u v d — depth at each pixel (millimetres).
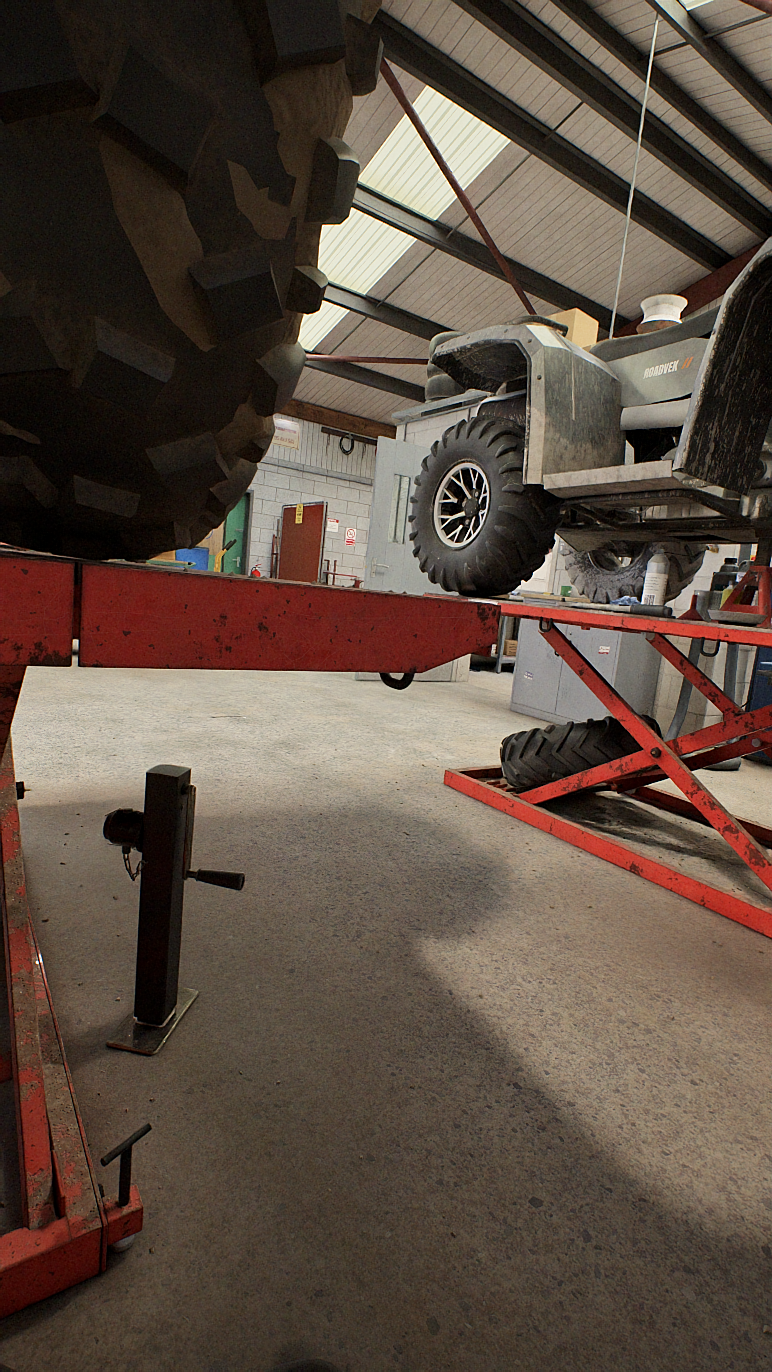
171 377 341
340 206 318
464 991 1435
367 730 3912
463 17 5128
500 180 6675
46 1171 813
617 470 1956
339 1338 752
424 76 5407
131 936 1511
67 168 268
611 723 2550
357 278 8050
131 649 365
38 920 1536
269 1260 829
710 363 1698
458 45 5337
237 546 10752
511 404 2773
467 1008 1377
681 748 2138
